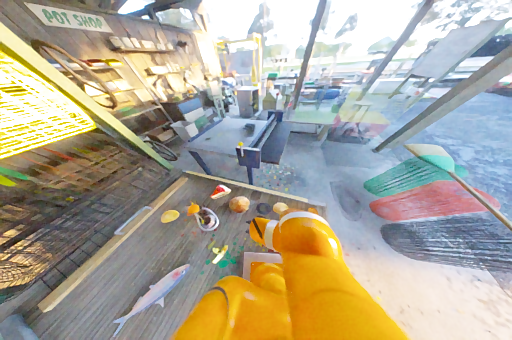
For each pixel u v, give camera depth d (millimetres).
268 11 24566
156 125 2234
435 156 925
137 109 2009
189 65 2809
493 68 951
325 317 75
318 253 142
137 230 531
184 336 101
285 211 256
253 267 399
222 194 619
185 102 2318
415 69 3323
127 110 1939
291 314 95
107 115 478
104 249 465
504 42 12071
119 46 1640
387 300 765
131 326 332
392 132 2340
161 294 360
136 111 1913
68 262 456
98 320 344
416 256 845
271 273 341
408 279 830
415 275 842
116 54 1736
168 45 2157
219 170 1503
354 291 92
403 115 2917
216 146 921
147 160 591
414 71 3334
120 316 347
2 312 367
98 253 456
